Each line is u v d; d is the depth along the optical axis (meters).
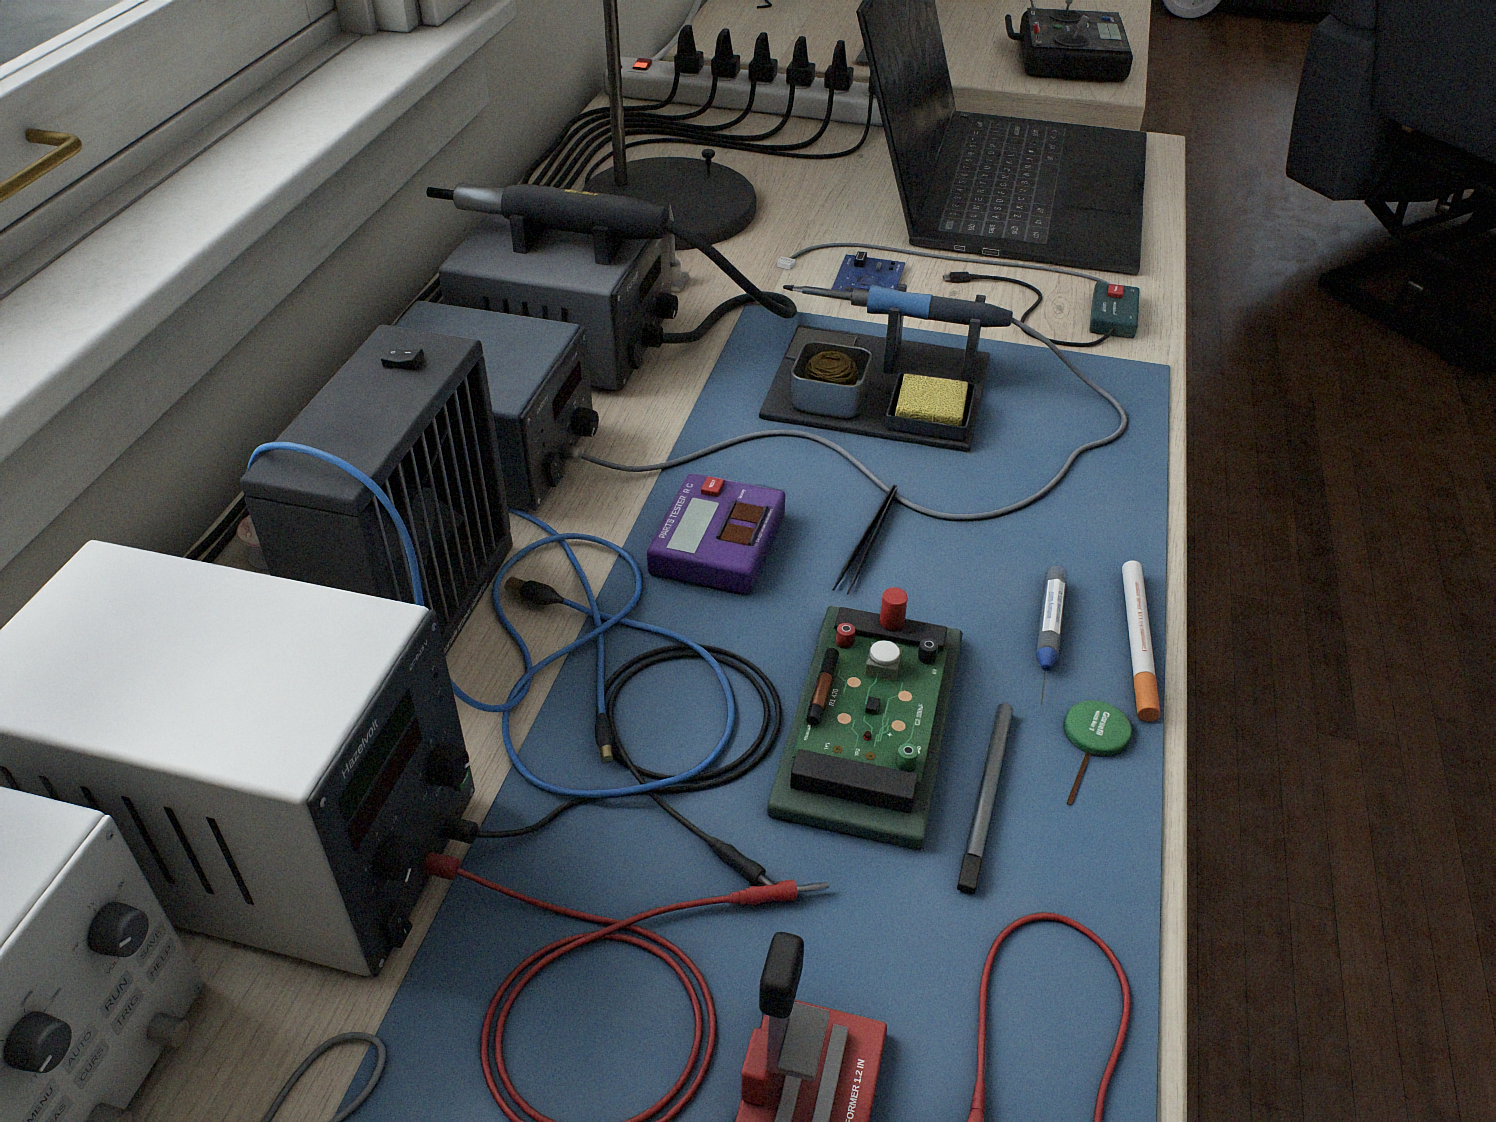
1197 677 1.876
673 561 0.840
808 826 0.703
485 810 0.713
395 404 0.713
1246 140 3.320
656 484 0.931
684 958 0.638
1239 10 4.082
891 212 1.266
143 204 0.831
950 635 0.800
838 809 0.698
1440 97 2.392
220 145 0.900
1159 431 0.986
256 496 0.666
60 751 0.553
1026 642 0.812
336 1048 0.607
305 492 0.655
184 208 0.827
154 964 0.577
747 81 1.442
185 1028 0.587
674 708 0.768
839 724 0.731
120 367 0.776
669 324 1.103
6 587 0.735
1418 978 1.510
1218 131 3.361
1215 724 1.807
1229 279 2.767
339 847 0.559
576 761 0.737
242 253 0.828
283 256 0.924
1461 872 1.622
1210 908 1.580
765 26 1.776
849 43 1.729
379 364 0.744
